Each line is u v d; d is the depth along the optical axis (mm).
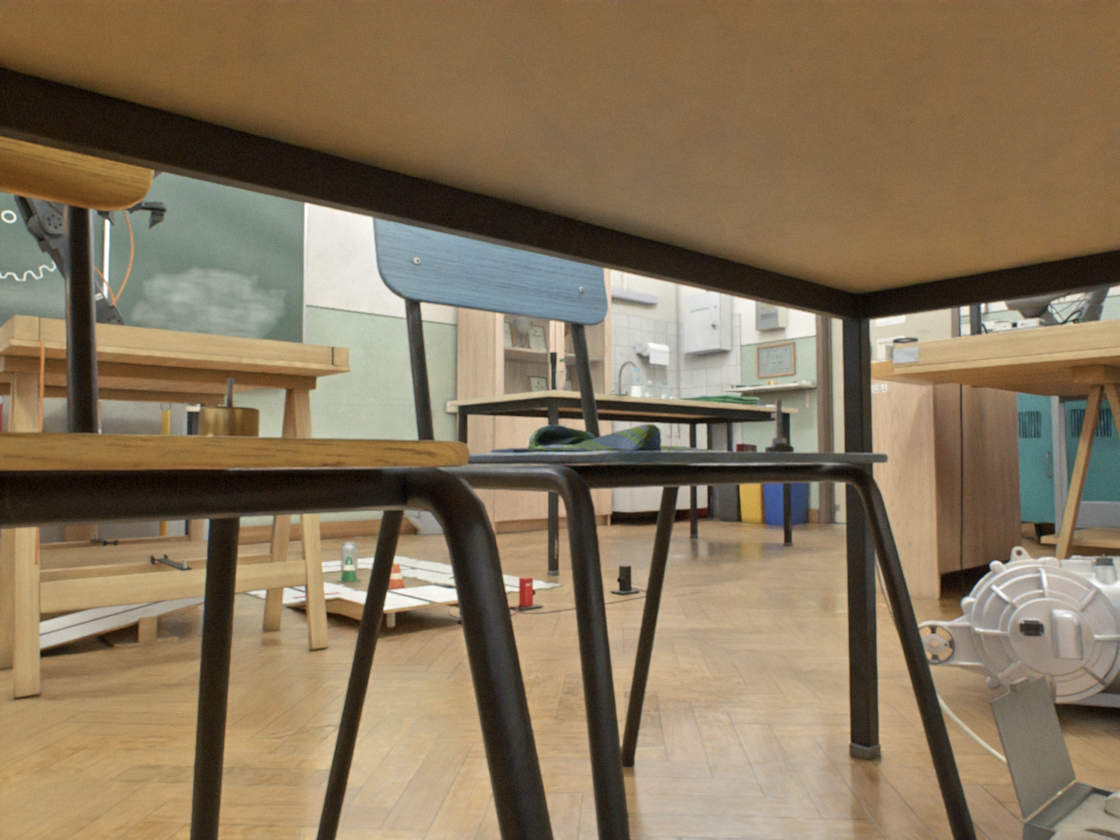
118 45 494
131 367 1772
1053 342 1931
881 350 2775
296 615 2325
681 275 959
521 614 2332
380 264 933
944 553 2614
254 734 1308
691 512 4672
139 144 572
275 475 340
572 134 630
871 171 711
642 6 453
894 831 960
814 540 4495
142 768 1163
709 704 1463
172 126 587
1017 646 1345
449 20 467
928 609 2396
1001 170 710
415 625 2178
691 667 1727
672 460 604
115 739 1286
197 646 1935
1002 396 2985
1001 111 590
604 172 712
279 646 1933
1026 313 3721
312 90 554
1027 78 539
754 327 6187
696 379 6591
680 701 1482
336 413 4719
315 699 1500
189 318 4076
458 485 364
